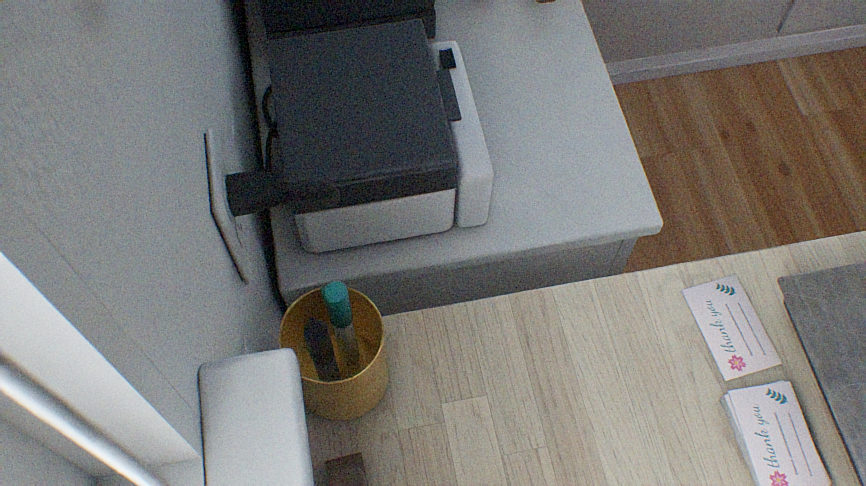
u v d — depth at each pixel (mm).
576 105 934
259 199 589
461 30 984
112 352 290
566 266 940
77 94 300
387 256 845
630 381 724
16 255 221
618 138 914
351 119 757
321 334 590
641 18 1660
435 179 758
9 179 225
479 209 823
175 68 513
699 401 716
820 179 1718
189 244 462
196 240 485
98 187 307
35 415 313
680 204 1688
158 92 448
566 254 912
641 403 715
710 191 1703
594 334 744
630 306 756
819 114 1794
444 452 694
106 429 342
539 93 942
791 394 705
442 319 749
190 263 456
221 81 736
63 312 249
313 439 699
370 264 841
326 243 823
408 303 946
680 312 754
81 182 287
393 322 748
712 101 1808
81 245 276
